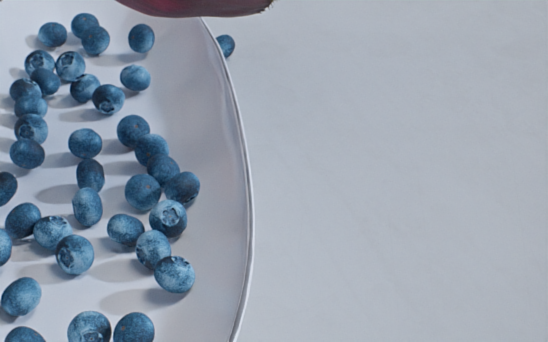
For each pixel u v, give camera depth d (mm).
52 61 564
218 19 662
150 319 389
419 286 448
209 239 440
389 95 583
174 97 547
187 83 551
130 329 382
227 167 472
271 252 467
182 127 523
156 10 405
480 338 422
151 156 492
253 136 547
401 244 472
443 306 438
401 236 477
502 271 457
